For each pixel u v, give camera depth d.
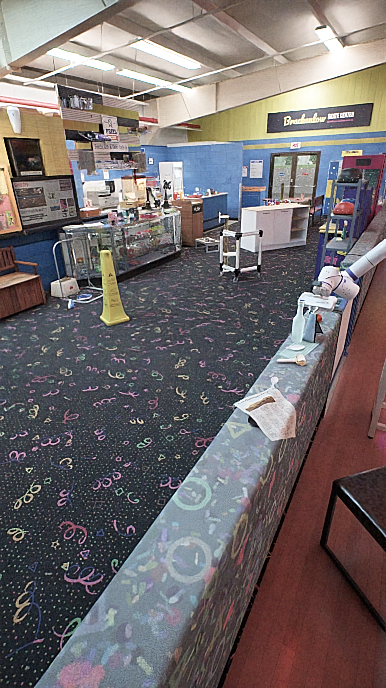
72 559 1.820
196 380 3.297
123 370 3.500
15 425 2.793
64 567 1.785
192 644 0.827
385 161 6.919
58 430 2.724
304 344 1.963
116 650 0.747
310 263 6.946
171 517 1.026
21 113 4.864
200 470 1.180
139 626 0.785
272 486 1.349
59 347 3.995
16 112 4.722
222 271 6.386
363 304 4.897
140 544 0.958
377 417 2.443
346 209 3.962
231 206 12.357
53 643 1.500
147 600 0.831
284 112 12.091
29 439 2.643
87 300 5.392
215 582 0.896
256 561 1.381
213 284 5.920
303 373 1.701
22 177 5.031
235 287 5.741
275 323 4.409
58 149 5.476
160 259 7.096
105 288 4.409
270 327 4.307
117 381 3.323
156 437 2.620
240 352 3.760
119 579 0.876
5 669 1.426
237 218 12.420
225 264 6.583
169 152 12.713
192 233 8.447
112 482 2.258
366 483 1.606
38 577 1.745
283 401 1.500
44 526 1.994
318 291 1.992
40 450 2.535
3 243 5.079
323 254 4.187
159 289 5.767
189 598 0.832
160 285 5.959
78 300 5.384
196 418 2.803
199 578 0.872
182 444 2.546
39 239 5.575
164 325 4.458
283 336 4.074
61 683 0.702
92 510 2.077
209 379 3.306
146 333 4.260
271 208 7.847
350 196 4.888
